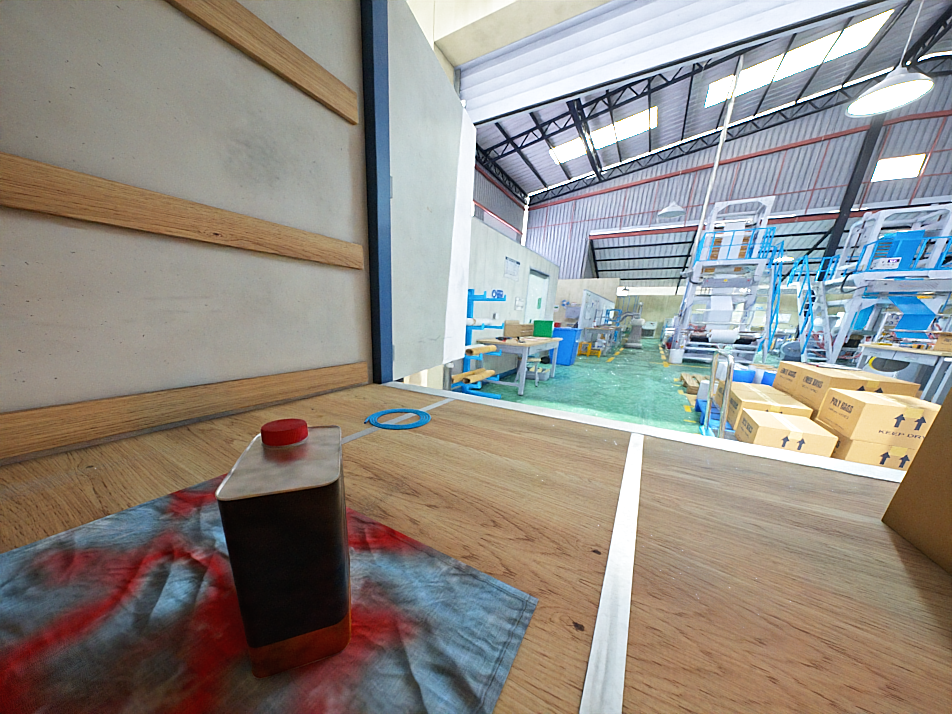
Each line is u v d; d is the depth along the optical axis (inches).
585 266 535.67
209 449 21.90
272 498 7.08
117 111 20.08
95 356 21.28
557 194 504.22
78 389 20.91
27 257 18.28
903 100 93.97
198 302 25.50
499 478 19.28
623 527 15.04
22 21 16.76
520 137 376.07
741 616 10.70
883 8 256.57
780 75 318.36
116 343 22.00
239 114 25.44
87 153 19.39
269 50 25.76
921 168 329.48
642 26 55.00
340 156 33.49
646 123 372.97
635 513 16.17
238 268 27.44
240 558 7.23
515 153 406.87
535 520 15.40
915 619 10.80
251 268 28.30
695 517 16.06
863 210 350.59
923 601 11.53
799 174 373.54
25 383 19.06
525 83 66.11
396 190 42.50
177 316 24.54
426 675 8.60
